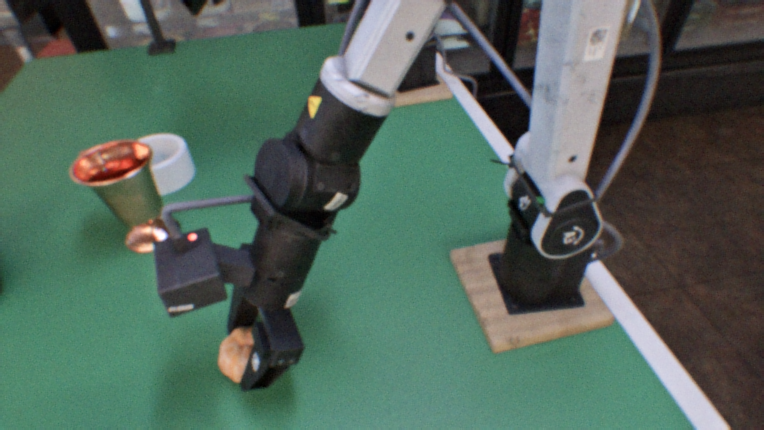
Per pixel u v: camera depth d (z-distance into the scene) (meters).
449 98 0.883
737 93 2.404
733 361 1.403
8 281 0.578
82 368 0.485
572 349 0.485
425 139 0.787
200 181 0.719
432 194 0.679
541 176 0.402
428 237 0.613
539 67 0.358
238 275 0.385
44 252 0.614
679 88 2.246
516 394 0.451
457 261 0.559
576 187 0.374
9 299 0.557
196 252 0.369
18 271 0.590
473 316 0.519
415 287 0.552
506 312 0.503
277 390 0.461
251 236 0.625
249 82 0.965
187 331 0.515
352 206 0.664
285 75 0.985
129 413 0.448
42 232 0.643
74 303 0.549
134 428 0.437
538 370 0.468
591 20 0.295
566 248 0.427
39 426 0.441
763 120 2.390
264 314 0.400
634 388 0.451
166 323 0.524
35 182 0.729
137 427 0.438
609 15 0.295
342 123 0.314
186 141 0.805
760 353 1.420
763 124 2.363
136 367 0.484
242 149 0.781
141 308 0.541
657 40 0.380
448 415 0.437
